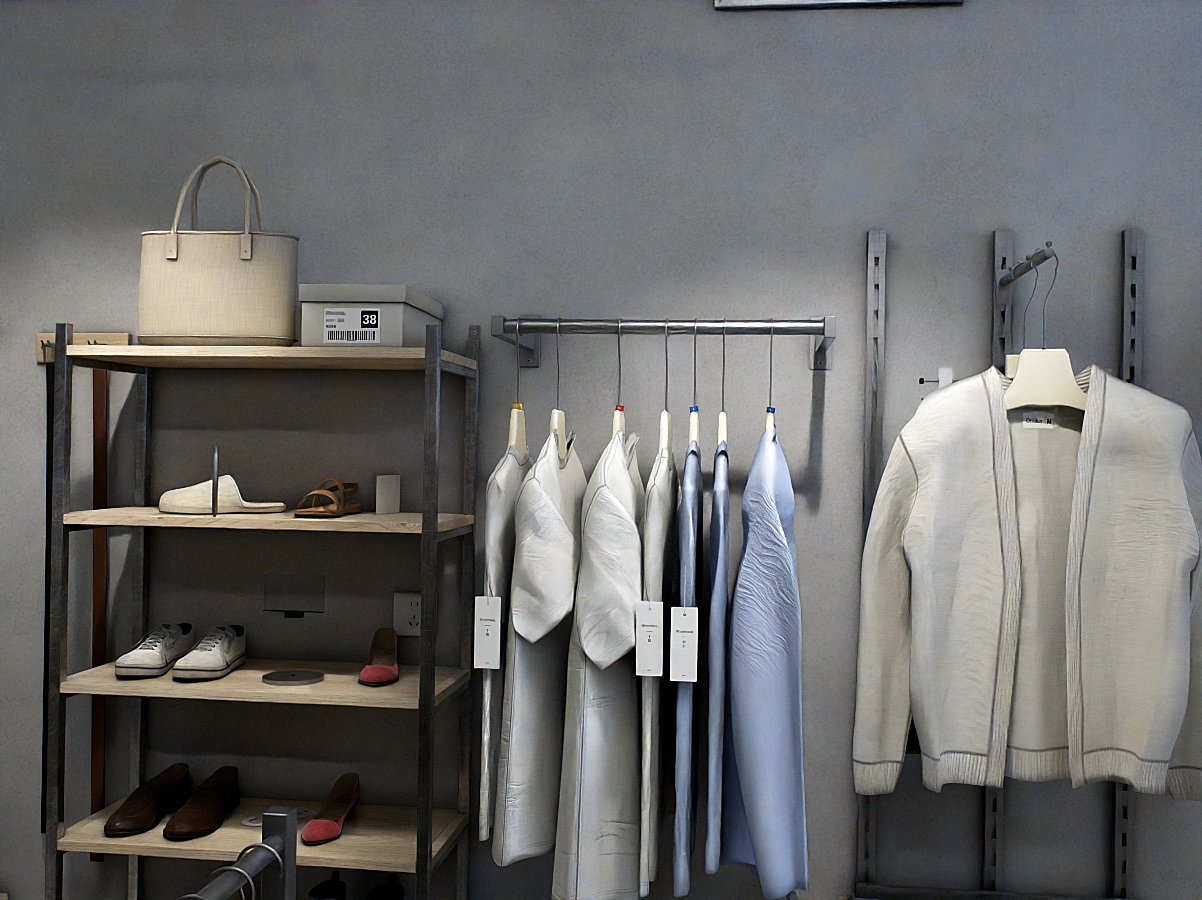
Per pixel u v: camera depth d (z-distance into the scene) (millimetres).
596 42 2332
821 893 2271
